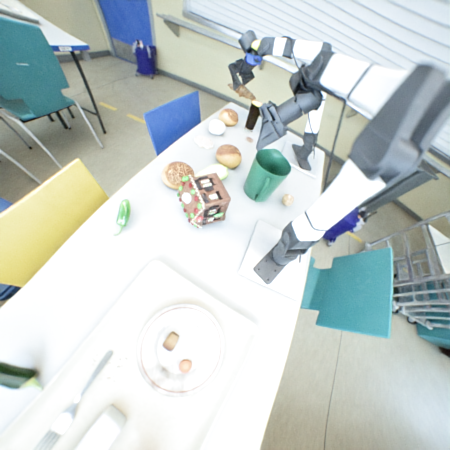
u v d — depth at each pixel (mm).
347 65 228
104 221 442
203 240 494
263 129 427
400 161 188
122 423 252
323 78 272
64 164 1272
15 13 841
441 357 1344
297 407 910
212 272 458
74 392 268
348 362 1117
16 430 233
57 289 339
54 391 258
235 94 2340
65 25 1895
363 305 529
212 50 1945
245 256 491
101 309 349
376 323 454
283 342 417
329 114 2016
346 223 1281
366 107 210
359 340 1221
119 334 336
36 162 1210
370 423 952
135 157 1494
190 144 674
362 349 1190
